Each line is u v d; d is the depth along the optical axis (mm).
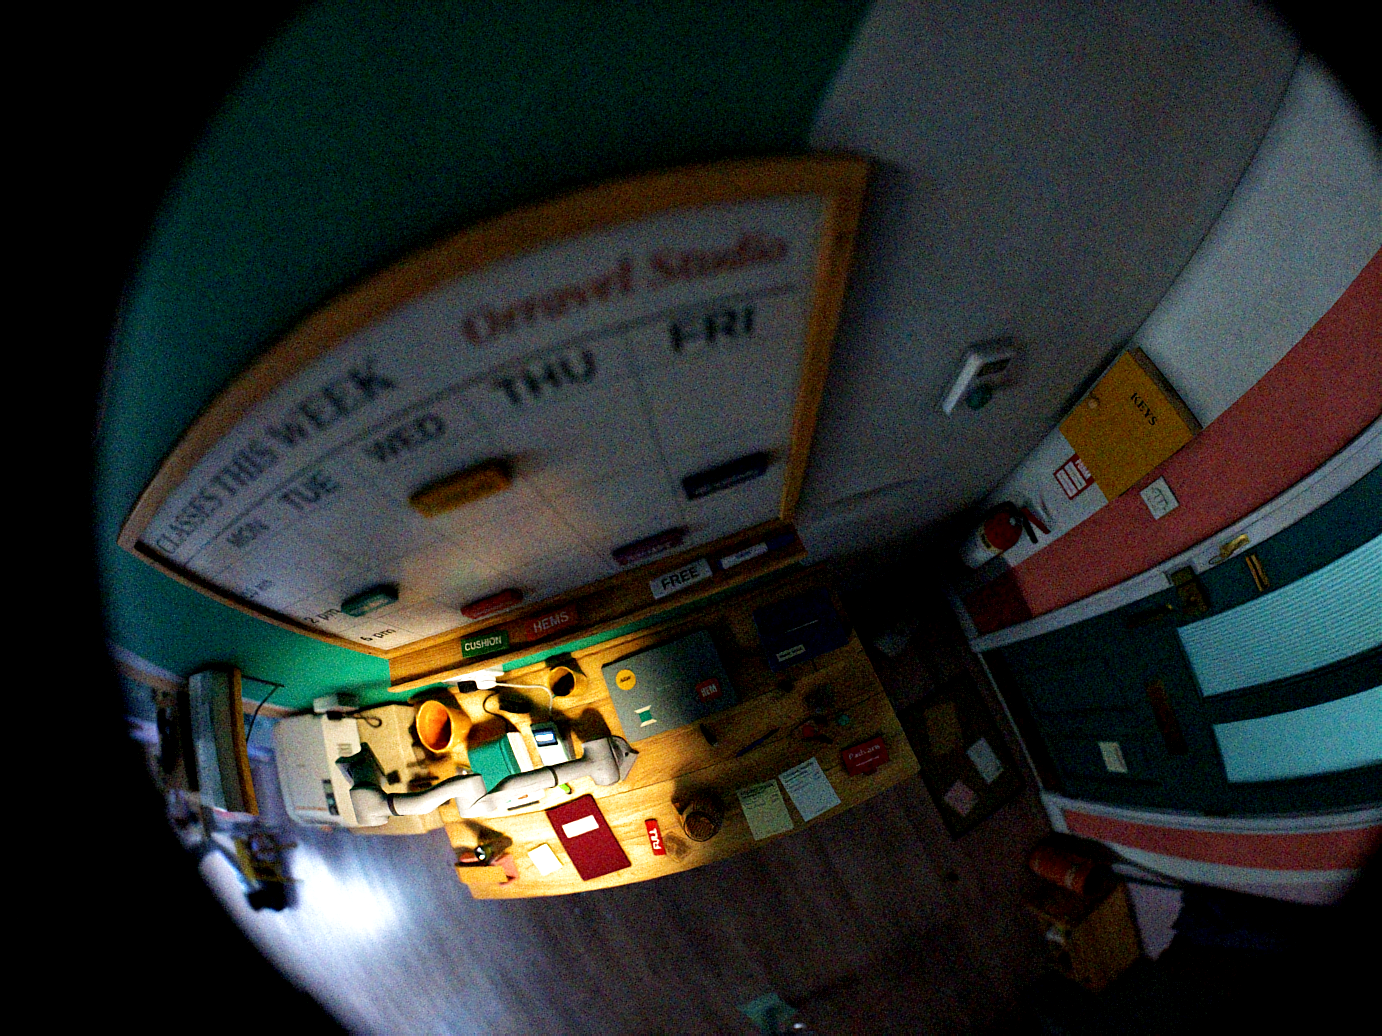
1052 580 1174
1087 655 1083
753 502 578
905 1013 778
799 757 881
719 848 747
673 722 884
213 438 88
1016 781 1417
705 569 625
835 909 1128
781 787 840
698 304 262
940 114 190
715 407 367
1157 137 213
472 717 816
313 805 379
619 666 937
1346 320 185
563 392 272
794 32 125
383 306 138
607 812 760
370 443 204
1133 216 329
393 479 242
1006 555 1378
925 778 1442
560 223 163
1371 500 197
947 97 178
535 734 774
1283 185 195
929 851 1270
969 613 1715
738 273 253
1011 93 177
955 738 1527
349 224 101
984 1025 656
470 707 828
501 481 297
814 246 255
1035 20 117
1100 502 922
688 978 884
